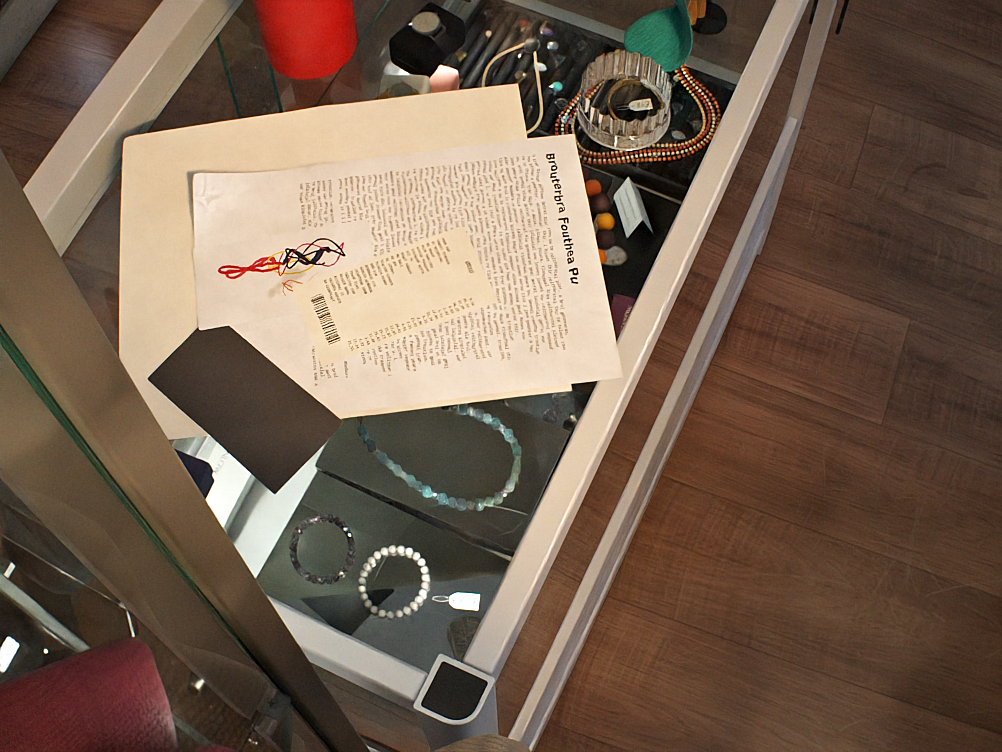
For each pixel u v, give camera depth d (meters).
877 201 2.031
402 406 0.901
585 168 1.298
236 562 0.370
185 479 0.311
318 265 0.951
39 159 2.089
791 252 1.991
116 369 0.255
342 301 0.937
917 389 1.891
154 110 1.071
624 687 1.713
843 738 1.676
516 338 0.925
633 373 0.914
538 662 1.364
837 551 1.788
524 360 0.917
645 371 1.221
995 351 1.916
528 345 0.922
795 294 1.960
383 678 0.825
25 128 2.118
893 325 1.936
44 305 0.219
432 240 0.959
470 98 1.015
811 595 1.762
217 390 0.910
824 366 1.908
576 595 1.394
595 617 1.688
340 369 0.916
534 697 1.348
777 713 1.693
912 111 2.108
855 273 1.975
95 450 0.271
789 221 2.015
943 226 2.011
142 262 0.957
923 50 2.166
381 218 0.968
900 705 1.692
